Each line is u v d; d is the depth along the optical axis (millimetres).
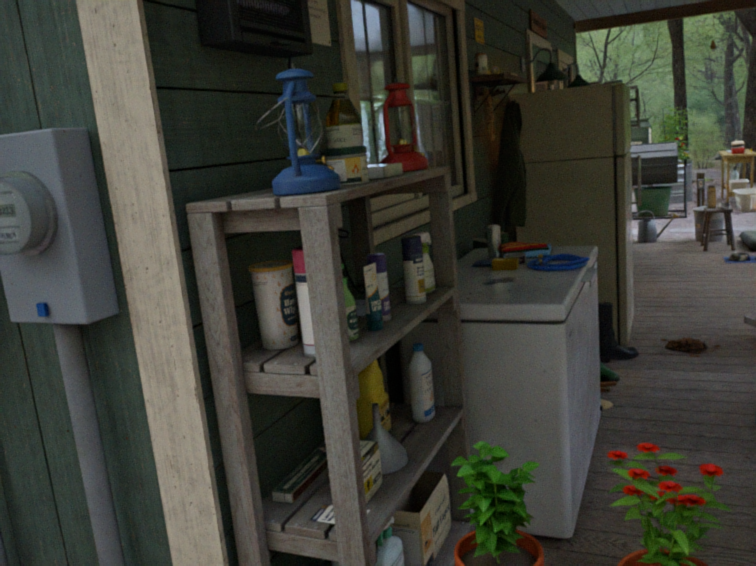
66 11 1445
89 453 1617
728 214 6933
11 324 1729
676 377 3743
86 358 1602
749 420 3147
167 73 1459
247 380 1552
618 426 3213
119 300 1570
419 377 2075
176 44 1486
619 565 1232
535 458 2285
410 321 1768
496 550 1278
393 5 2789
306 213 1353
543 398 2227
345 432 1435
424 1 3080
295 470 1813
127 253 1507
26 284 1531
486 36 4004
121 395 1636
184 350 1506
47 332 1687
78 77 1472
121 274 1550
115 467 1700
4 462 1864
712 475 1180
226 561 1616
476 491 1267
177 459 1588
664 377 3759
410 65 2911
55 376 1711
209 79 1592
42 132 1412
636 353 4107
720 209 6953
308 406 2020
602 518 2481
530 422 2263
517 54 4817
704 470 1144
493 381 2281
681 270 6284
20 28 1504
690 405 3368
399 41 2848
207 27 1538
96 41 1411
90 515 1658
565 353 2186
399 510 2187
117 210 1490
